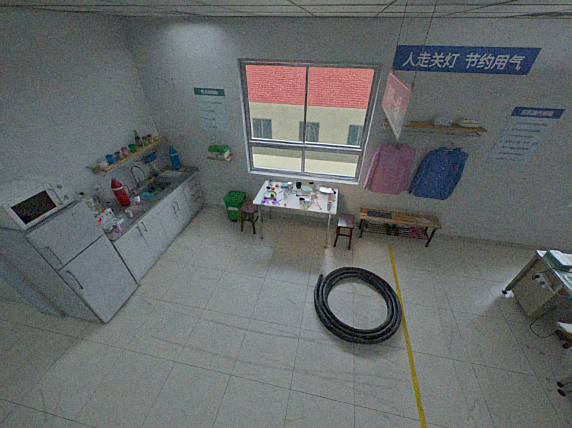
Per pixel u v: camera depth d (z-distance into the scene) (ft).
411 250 12.281
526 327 9.087
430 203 11.972
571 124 8.936
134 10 7.067
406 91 2.710
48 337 8.560
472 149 10.115
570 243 11.774
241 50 9.615
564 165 9.793
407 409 7.041
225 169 13.171
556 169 9.939
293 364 7.962
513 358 8.200
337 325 8.714
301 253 12.012
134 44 10.269
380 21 8.269
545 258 8.624
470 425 6.769
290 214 14.159
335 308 9.615
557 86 8.372
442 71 8.737
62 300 8.248
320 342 8.544
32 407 6.964
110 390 7.319
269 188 12.245
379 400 7.206
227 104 11.018
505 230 12.045
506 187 10.774
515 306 9.792
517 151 9.808
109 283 8.710
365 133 10.864
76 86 8.525
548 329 9.035
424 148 10.470
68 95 8.313
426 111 9.613
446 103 9.318
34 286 8.049
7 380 7.493
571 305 8.370
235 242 12.584
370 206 12.759
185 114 11.714
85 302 7.962
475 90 8.895
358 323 9.126
